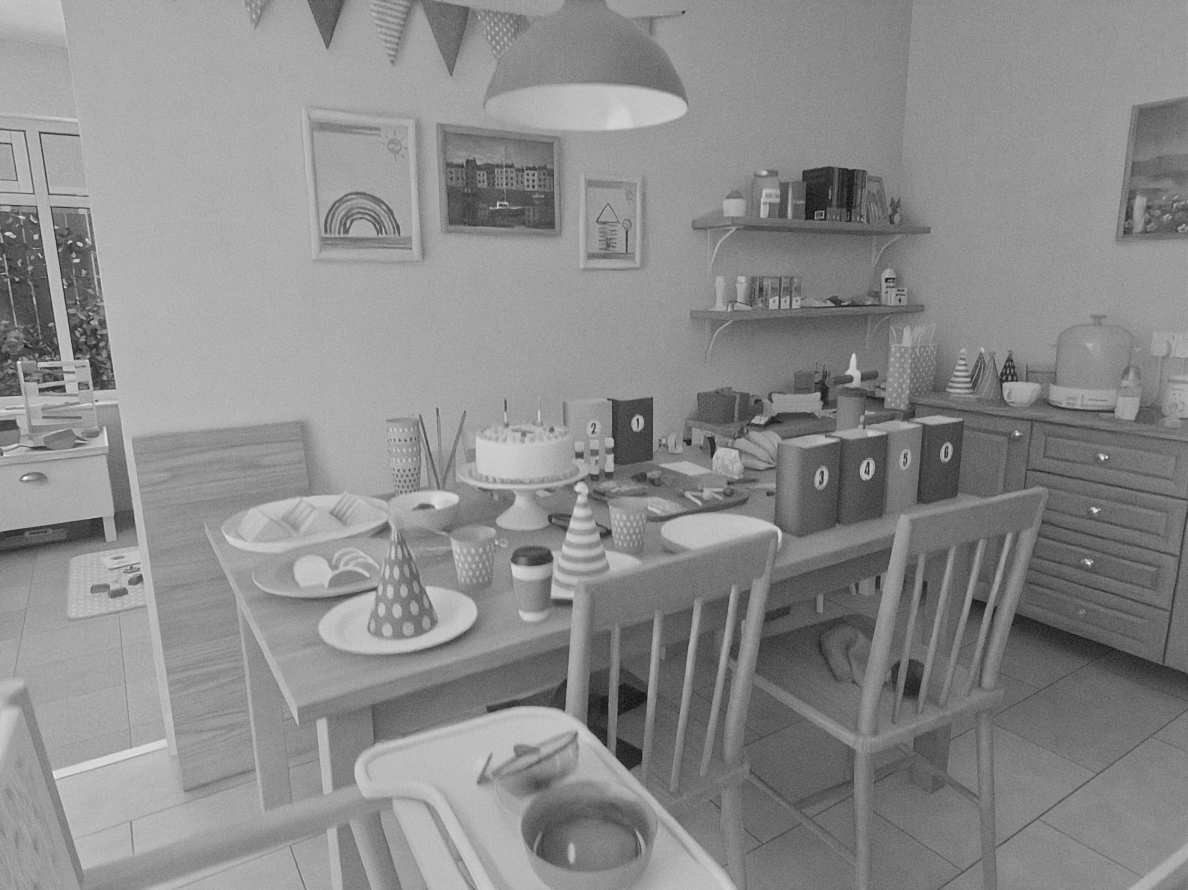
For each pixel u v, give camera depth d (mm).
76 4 1709
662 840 770
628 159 2567
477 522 1643
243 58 1904
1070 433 2460
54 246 4084
